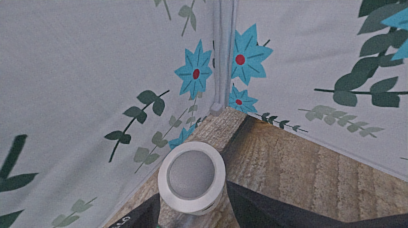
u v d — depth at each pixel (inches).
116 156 4.39
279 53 5.45
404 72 3.83
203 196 3.73
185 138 7.92
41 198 3.14
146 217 2.36
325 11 3.96
